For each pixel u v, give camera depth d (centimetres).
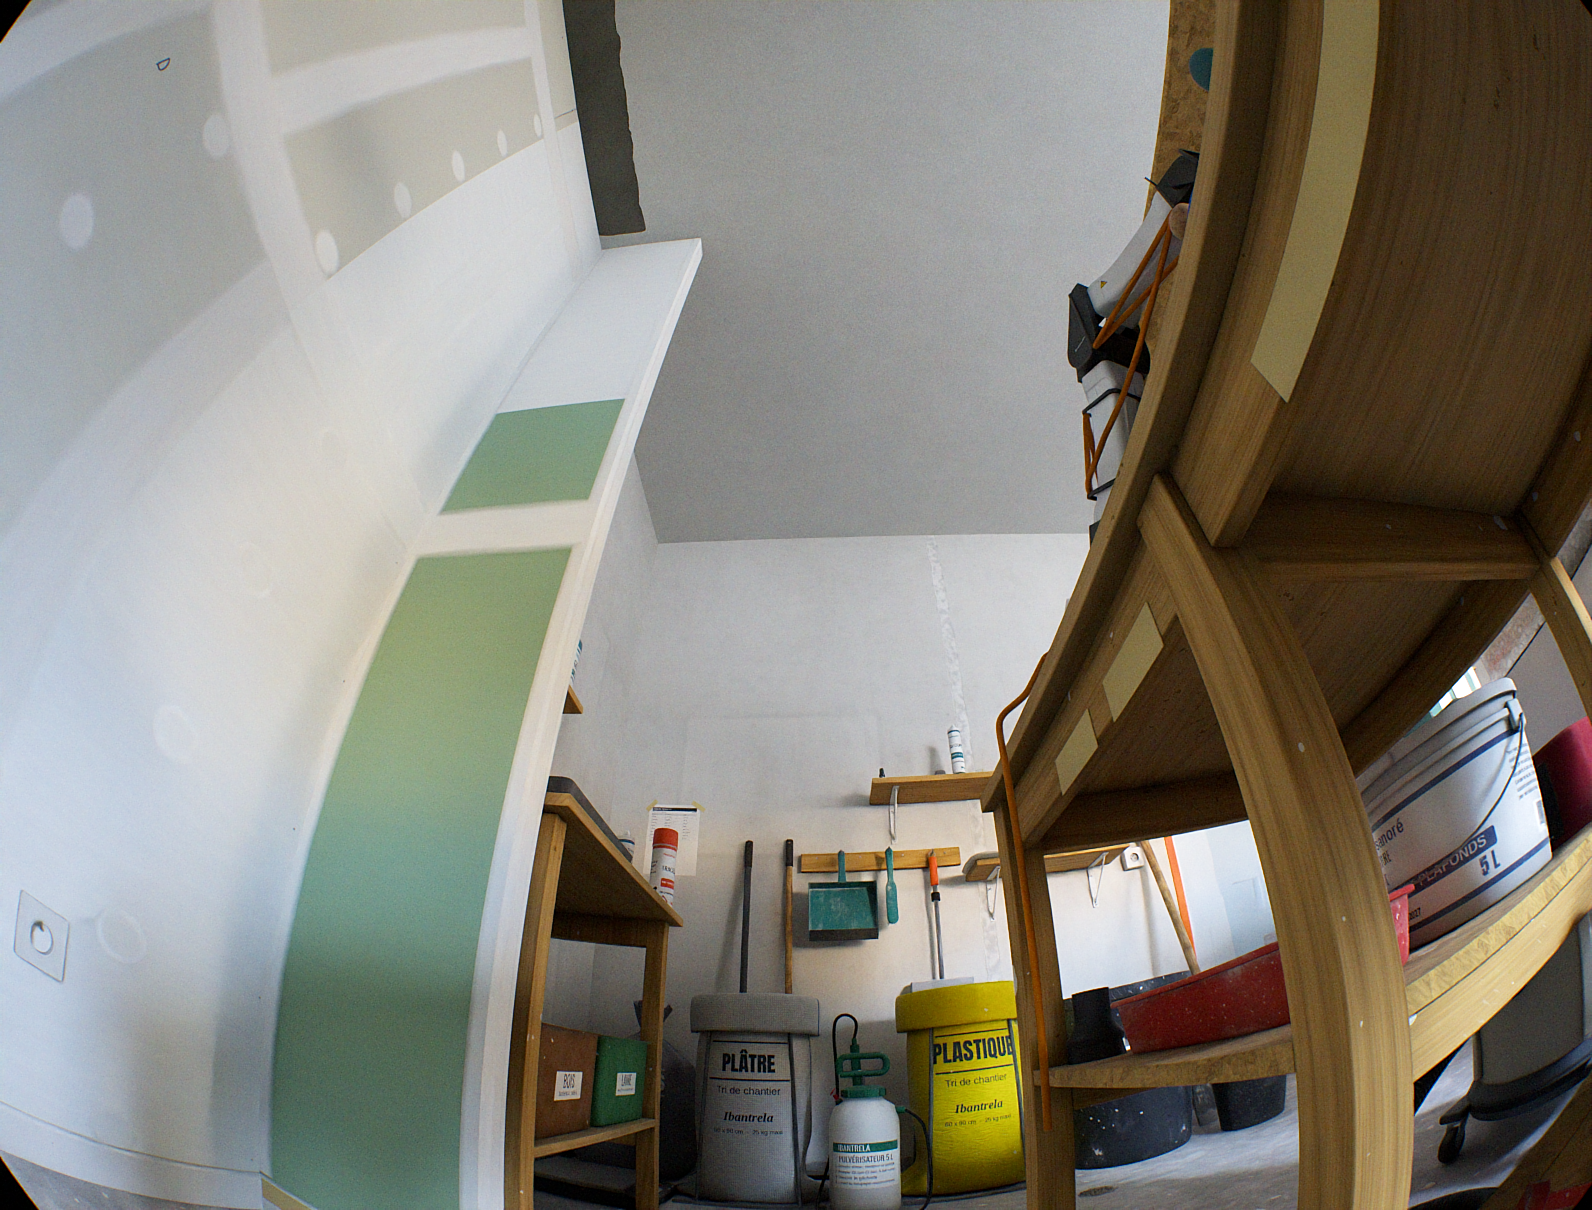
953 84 171.1
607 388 145.9
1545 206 13.0
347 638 91.8
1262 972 29.3
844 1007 196.0
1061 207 204.9
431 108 93.9
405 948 64.8
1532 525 33.6
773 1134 125.8
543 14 130.0
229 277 54.9
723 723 273.3
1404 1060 12.8
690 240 217.4
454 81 98.8
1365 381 29.5
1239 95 18.4
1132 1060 38.6
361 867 71.6
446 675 93.3
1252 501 29.4
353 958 62.7
